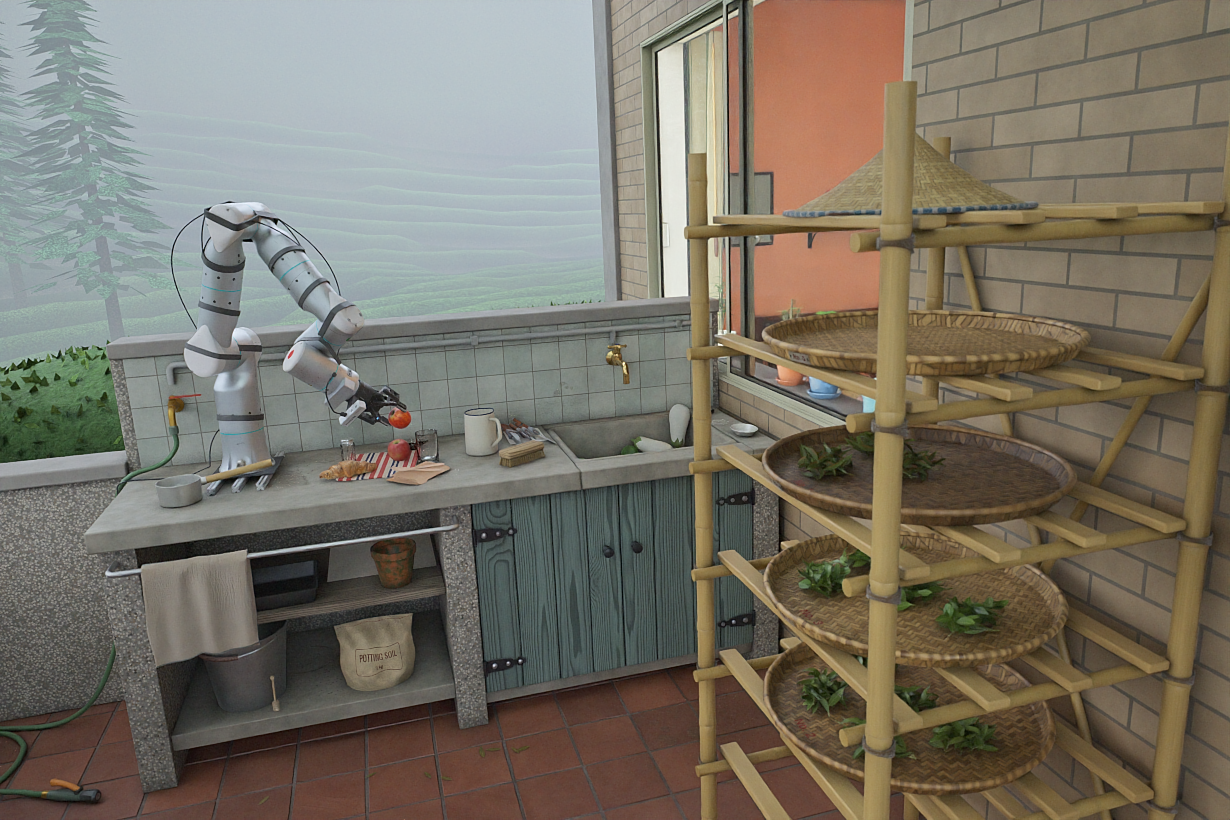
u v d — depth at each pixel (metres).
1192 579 1.339
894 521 1.150
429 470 2.552
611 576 2.705
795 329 1.693
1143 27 1.397
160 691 2.383
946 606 1.499
